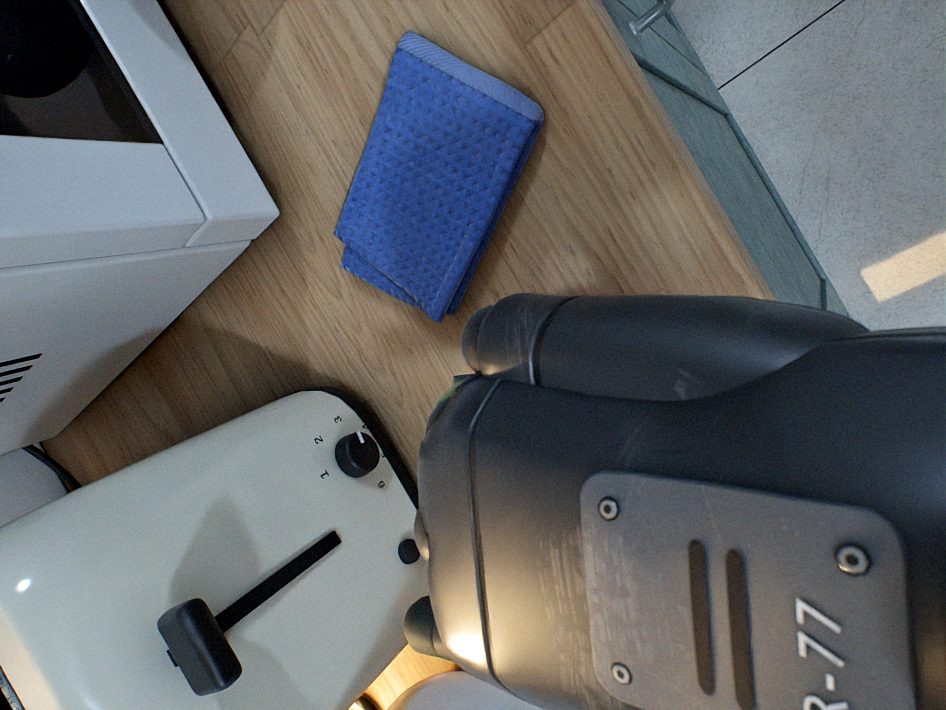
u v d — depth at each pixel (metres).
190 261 0.332
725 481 0.075
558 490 0.092
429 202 0.298
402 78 0.285
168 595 0.236
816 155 0.951
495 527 0.101
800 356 0.078
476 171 0.282
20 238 0.231
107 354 0.399
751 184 0.704
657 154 0.254
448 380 0.334
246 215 0.318
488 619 0.105
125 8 0.318
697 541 0.075
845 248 0.965
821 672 0.065
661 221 0.260
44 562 0.220
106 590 0.224
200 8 0.346
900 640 0.060
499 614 0.103
